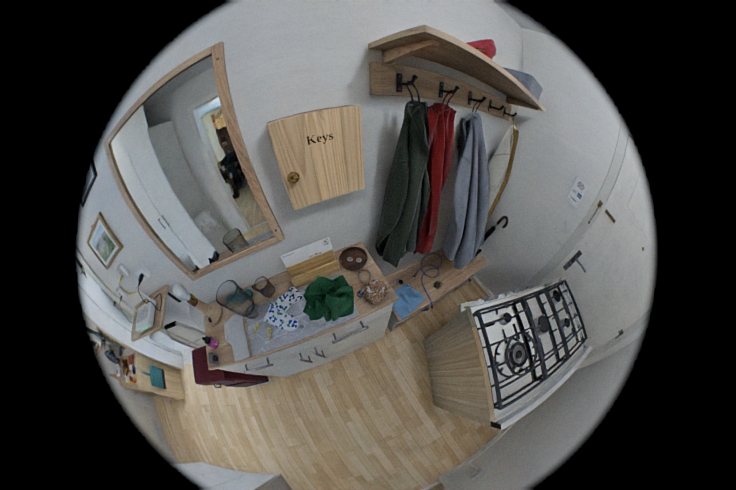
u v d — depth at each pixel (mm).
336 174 486
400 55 251
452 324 844
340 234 800
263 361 615
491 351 510
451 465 538
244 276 687
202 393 859
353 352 1332
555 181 617
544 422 339
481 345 563
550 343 485
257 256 654
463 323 728
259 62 192
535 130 573
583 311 541
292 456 653
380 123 491
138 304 339
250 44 130
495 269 1417
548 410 418
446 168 691
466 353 671
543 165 654
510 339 523
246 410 887
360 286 715
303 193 481
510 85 291
